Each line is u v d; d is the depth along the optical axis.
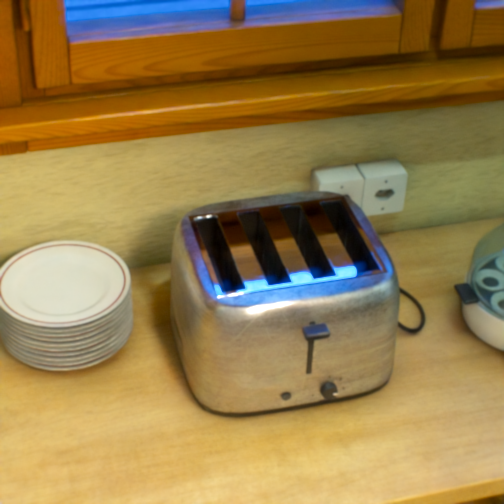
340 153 1.682
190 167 1.624
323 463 1.390
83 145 1.519
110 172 1.591
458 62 1.599
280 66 1.544
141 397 1.475
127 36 1.429
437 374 1.530
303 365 1.410
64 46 1.410
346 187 1.667
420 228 1.817
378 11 1.519
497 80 1.570
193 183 1.643
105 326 1.479
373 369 1.456
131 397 1.475
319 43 1.510
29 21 1.374
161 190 1.635
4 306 1.466
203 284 1.376
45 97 1.470
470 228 1.822
